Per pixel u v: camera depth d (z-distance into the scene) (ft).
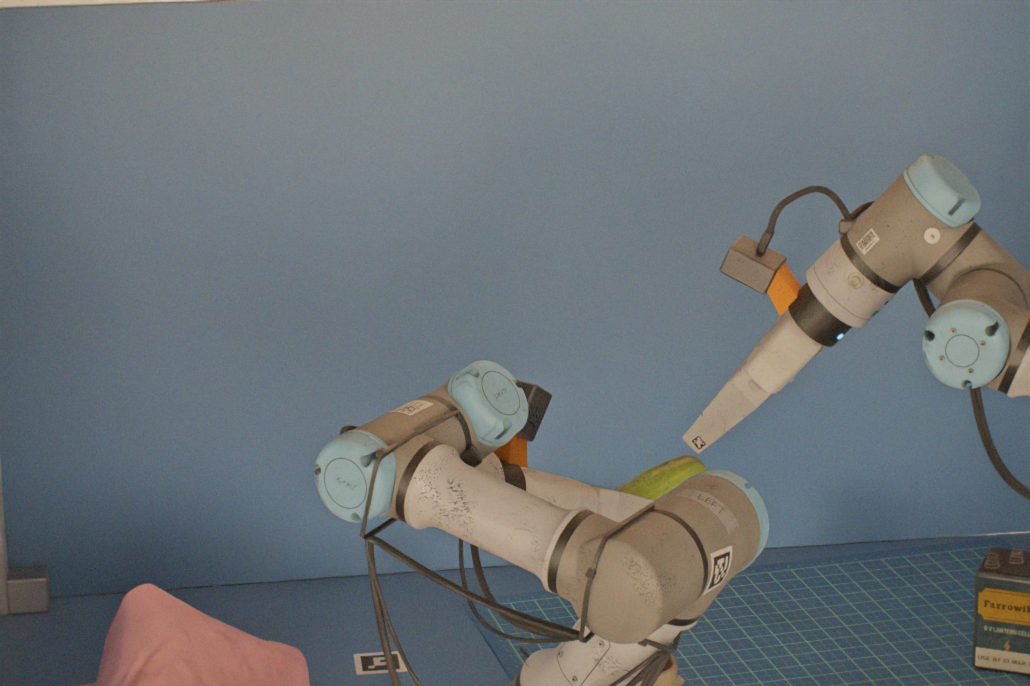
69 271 8.575
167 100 8.462
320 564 8.989
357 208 8.653
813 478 9.163
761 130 8.777
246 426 8.811
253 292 8.683
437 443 6.134
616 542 5.801
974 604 8.150
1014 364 6.301
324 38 8.478
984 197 8.959
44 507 8.790
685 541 5.905
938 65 8.802
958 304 6.299
